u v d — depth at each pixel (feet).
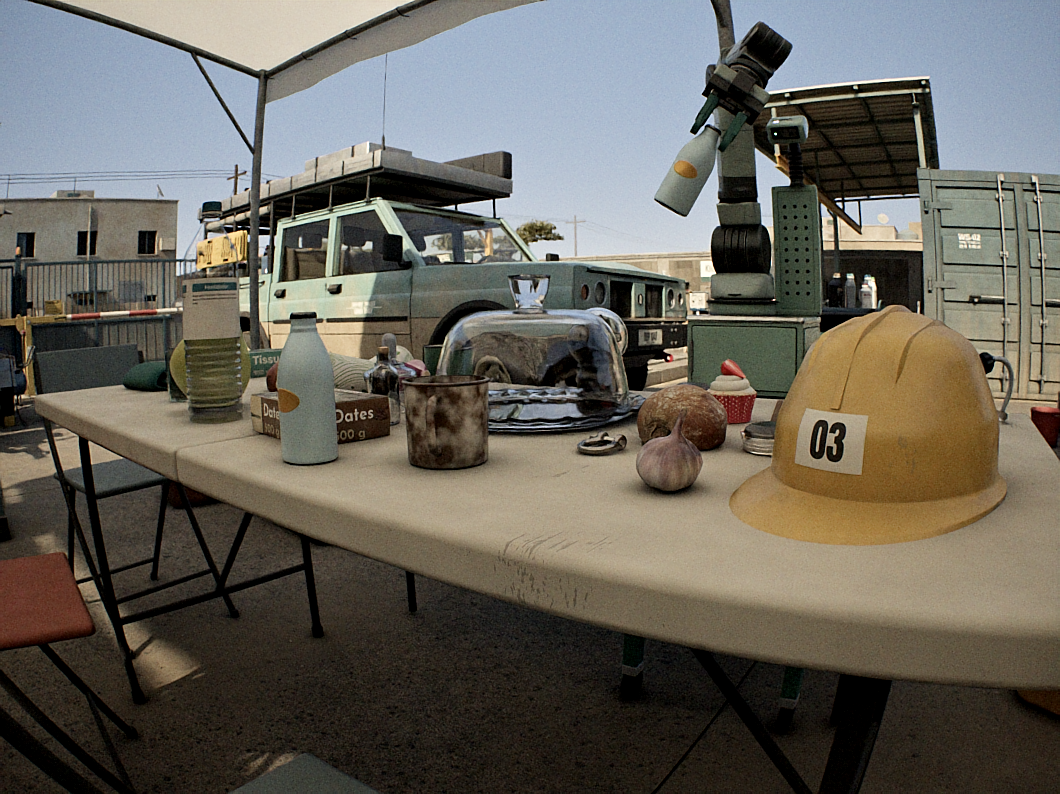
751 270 4.512
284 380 2.071
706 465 2.044
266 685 4.711
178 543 7.857
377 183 19.037
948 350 1.412
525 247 20.997
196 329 2.819
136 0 8.474
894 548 1.212
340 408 2.442
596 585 1.266
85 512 8.726
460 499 1.732
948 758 3.226
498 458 2.213
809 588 1.076
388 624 6.043
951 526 1.264
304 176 18.693
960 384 1.382
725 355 4.471
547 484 1.876
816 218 4.593
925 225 20.111
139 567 6.874
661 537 1.406
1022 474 1.627
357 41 10.500
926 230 20.113
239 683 4.679
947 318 20.039
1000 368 18.980
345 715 4.408
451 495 1.770
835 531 1.312
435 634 5.871
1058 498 1.352
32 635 2.246
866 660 0.963
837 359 1.510
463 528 1.495
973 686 0.851
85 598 5.764
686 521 1.506
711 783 3.551
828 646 1.004
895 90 19.920
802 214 4.660
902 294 42.197
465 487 1.851
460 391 2.030
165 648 5.054
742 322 4.386
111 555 7.124
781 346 4.241
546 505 1.672
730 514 1.539
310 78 11.350
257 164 12.141
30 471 10.900
